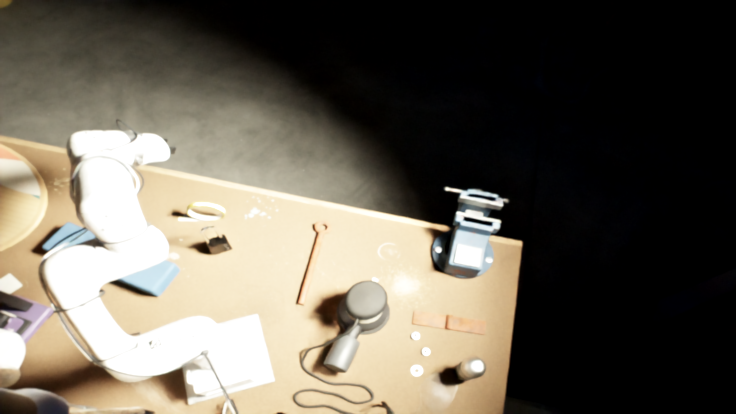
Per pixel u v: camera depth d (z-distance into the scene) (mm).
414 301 1113
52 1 2915
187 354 754
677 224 2345
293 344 1041
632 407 1866
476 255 1089
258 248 1159
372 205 2286
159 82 2618
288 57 2793
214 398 973
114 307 1059
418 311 1096
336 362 961
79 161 722
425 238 1205
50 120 2428
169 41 2797
